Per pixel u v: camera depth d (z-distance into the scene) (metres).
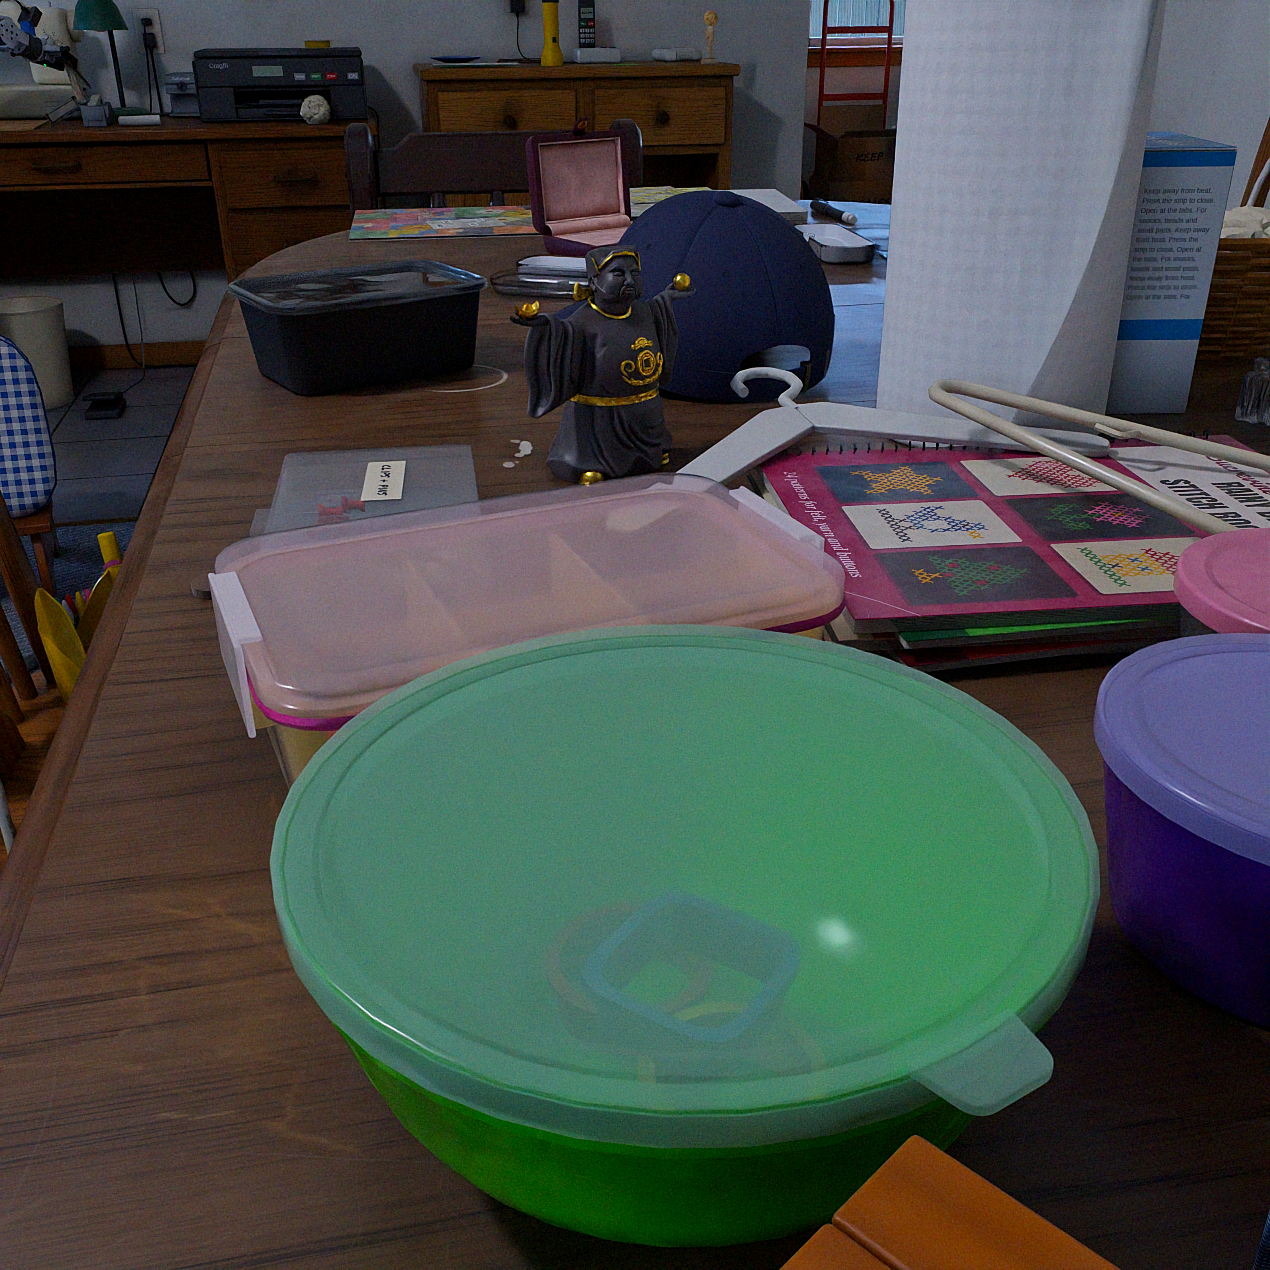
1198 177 0.791
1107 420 0.676
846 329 1.091
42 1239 0.287
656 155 3.999
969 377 0.755
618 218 1.467
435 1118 0.240
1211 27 1.964
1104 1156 0.305
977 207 0.715
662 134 3.603
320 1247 0.284
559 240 1.392
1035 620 0.527
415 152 2.036
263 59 3.257
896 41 6.462
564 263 1.309
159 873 0.407
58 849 0.419
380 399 0.903
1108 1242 0.284
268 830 0.428
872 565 0.563
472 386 0.933
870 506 0.630
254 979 0.362
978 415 0.655
